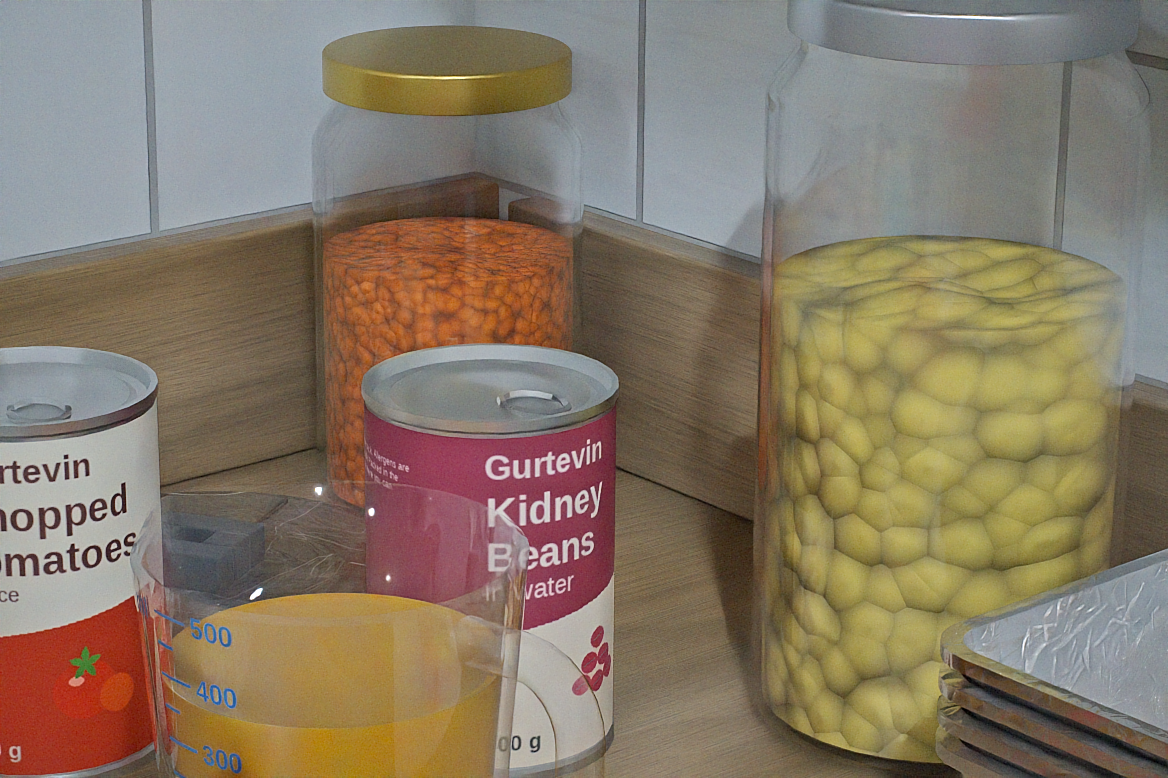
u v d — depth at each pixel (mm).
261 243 1106
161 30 1073
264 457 1131
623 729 906
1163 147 917
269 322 1117
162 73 1078
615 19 1101
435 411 857
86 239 1074
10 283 1041
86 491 841
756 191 1061
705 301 1070
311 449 1146
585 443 851
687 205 1090
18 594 844
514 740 866
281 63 1110
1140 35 915
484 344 904
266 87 1109
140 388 874
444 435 839
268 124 1113
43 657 851
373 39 1069
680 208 1094
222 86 1096
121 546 855
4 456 831
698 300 1073
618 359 1114
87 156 1066
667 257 1081
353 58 1037
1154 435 922
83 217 1071
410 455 846
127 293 1073
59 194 1062
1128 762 728
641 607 998
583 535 859
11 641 848
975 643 783
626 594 1009
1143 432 925
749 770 880
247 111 1106
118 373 887
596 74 1115
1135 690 824
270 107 1112
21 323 1047
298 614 786
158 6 1070
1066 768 745
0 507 836
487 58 1039
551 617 859
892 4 820
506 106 1022
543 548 851
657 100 1092
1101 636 815
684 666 952
